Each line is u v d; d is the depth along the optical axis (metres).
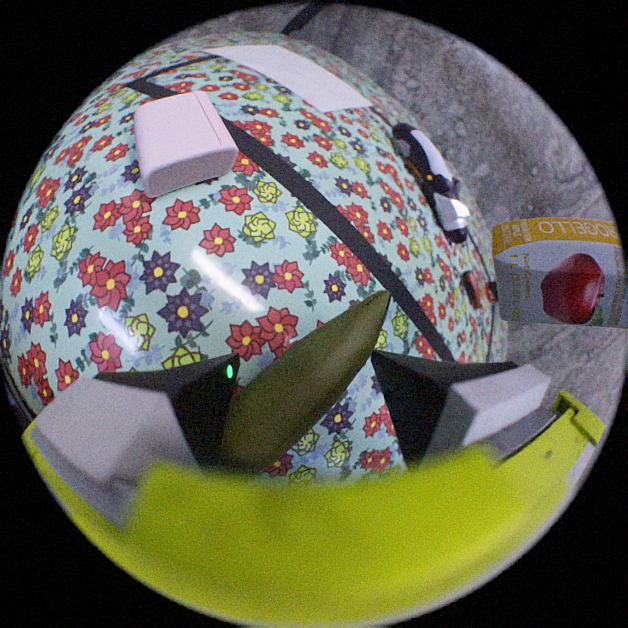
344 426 0.169
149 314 0.107
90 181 0.074
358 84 0.287
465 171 0.466
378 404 0.191
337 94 0.230
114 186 0.089
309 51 0.235
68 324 0.072
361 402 0.180
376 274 0.204
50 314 0.062
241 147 0.144
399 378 0.072
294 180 0.168
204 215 0.128
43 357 0.054
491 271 0.482
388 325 0.206
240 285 0.138
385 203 0.230
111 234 0.092
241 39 0.138
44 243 0.054
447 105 0.310
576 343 0.287
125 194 0.095
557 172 0.203
